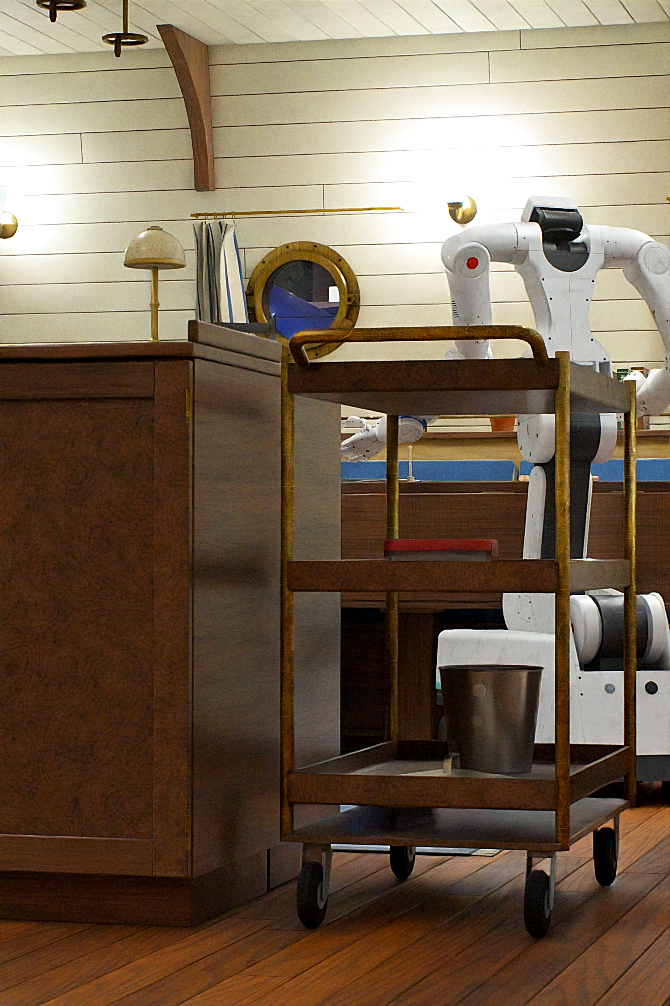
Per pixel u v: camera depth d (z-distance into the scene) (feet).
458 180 25.301
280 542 13.948
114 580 12.567
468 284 19.707
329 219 26.205
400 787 12.462
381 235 26.073
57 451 12.659
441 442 25.073
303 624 14.480
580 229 20.061
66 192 26.925
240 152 26.377
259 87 26.211
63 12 24.659
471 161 25.758
